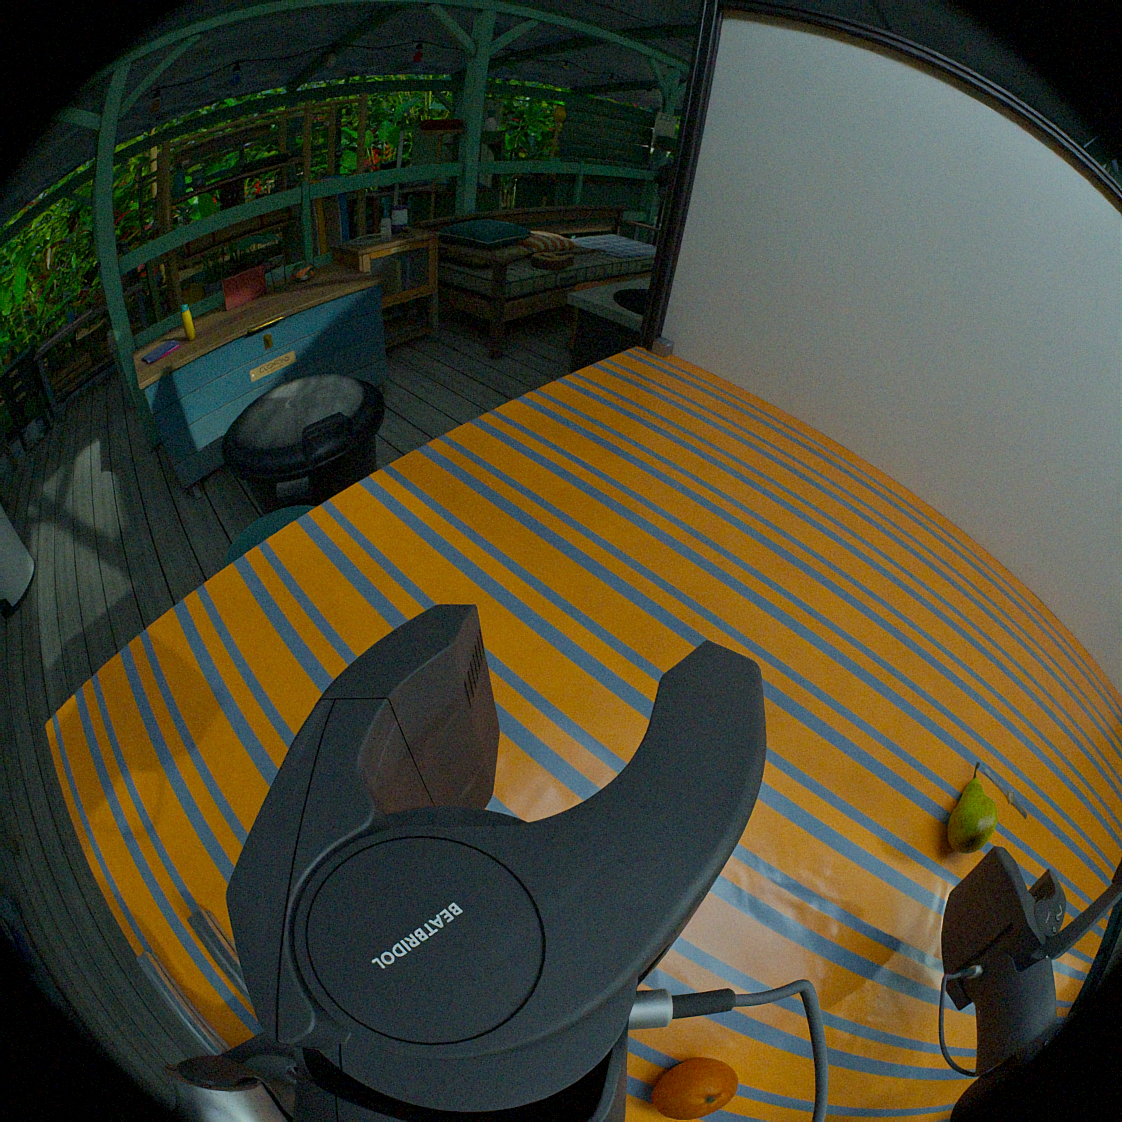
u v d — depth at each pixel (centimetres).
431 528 48.8
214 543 138.7
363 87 241.6
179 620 37.2
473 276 218.5
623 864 6.4
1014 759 35.0
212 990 16.2
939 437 57.4
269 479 103.2
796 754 36.4
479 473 55.1
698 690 10.3
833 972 22.9
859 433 67.4
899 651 44.4
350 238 354.3
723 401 73.7
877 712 39.3
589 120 242.5
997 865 18.4
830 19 21.7
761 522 55.1
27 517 129.5
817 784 34.5
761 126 45.9
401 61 221.7
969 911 18.0
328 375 128.1
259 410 112.4
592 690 39.1
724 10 30.9
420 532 48.3
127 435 176.2
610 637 42.6
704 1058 17.7
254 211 142.4
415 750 10.9
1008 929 12.9
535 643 41.4
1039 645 46.9
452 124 181.9
